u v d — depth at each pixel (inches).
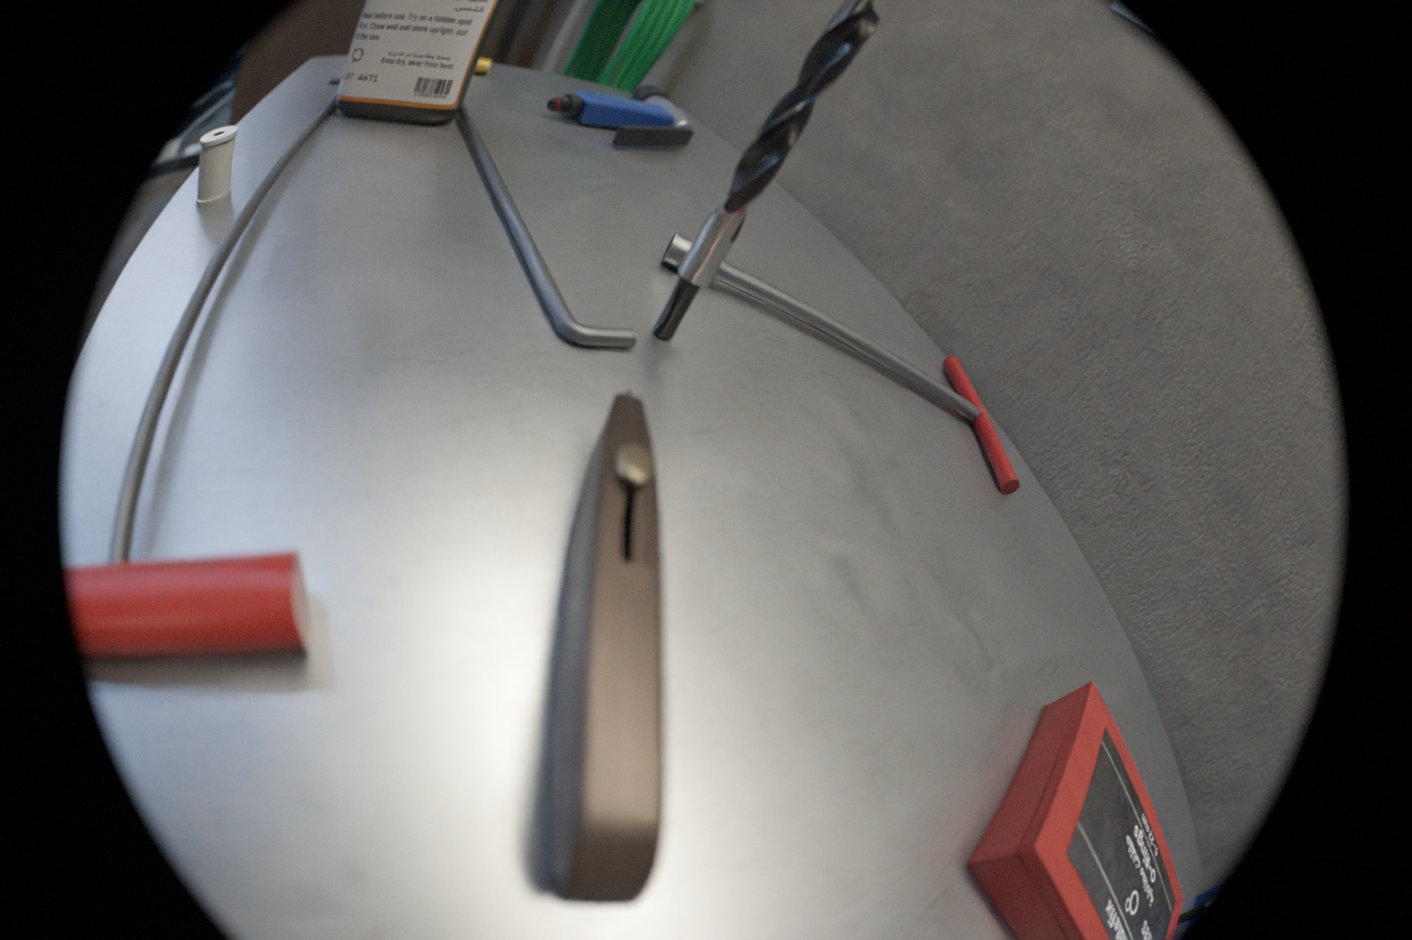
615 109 15.93
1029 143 12.92
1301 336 6.35
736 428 8.54
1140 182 10.03
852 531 8.39
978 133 14.40
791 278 14.13
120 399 3.29
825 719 5.99
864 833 5.20
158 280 4.30
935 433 12.46
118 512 2.54
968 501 11.21
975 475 12.29
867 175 18.86
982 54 12.87
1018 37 11.29
